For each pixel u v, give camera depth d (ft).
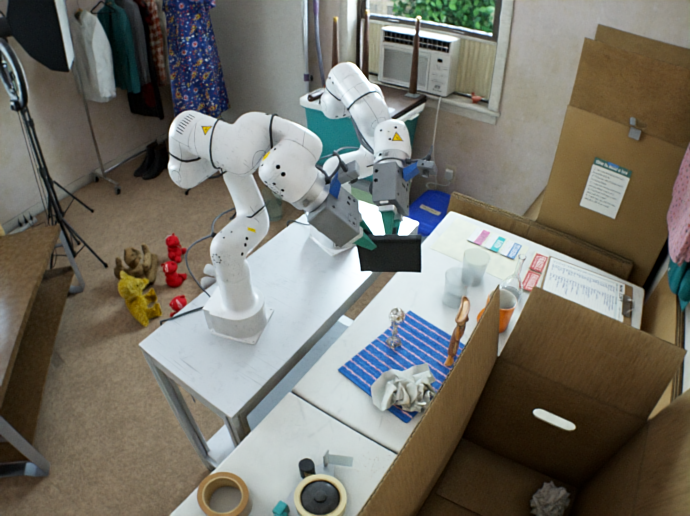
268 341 3.539
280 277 4.131
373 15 7.769
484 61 7.124
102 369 6.147
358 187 7.860
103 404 5.663
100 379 5.999
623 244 4.966
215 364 3.342
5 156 8.196
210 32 8.127
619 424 2.063
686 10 4.554
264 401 4.980
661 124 3.920
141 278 7.349
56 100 8.822
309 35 8.471
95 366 6.178
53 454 4.913
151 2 8.495
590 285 4.189
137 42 8.799
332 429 3.041
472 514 2.502
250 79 9.410
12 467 4.579
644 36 5.036
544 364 2.192
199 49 8.062
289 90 9.004
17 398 4.971
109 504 4.499
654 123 3.969
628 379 1.938
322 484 2.542
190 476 4.960
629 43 5.145
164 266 7.355
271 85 9.152
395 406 3.178
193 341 3.511
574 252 5.301
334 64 6.842
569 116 4.587
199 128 2.509
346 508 2.576
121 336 6.688
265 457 2.851
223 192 10.086
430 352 3.575
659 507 1.409
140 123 11.325
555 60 6.098
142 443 5.255
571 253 5.330
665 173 4.176
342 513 2.457
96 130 10.187
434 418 1.624
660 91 3.720
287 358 3.412
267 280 4.097
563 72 6.129
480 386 2.133
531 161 7.326
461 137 7.892
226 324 3.443
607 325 1.924
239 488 2.597
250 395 3.136
